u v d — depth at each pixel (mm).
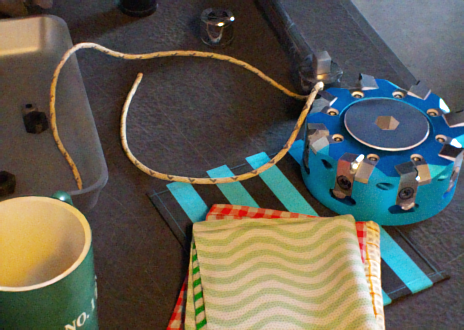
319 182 771
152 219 771
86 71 914
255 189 794
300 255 716
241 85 901
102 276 726
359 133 766
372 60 931
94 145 782
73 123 849
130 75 910
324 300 682
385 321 697
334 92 809
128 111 871
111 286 719
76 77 848
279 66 923
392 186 739
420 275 726
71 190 790
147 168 808
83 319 635
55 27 916
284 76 911
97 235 757
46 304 601
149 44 947
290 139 788
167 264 736
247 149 834
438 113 793
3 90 886
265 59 931
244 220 743
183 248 747
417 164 744
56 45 921
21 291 588
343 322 665
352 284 683
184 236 754
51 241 669
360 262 700
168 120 862
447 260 742
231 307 680
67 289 605
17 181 797
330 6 1000
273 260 712
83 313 631
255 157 823
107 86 897
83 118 820
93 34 959
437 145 762
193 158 825
